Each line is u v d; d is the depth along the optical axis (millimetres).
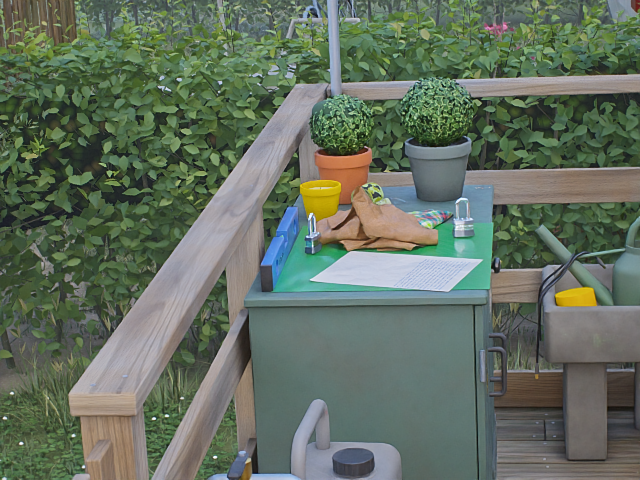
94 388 2139
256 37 14962
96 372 2199
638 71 5954
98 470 2069
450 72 6116
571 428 4048
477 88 4180
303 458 2760
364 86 4234
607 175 4236
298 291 3054
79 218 6256
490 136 5803
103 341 6589
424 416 3068
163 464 2491
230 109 5869
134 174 6022
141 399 2152
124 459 2154
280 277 3148
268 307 3036
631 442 4171
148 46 6594
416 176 3673
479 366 3030
